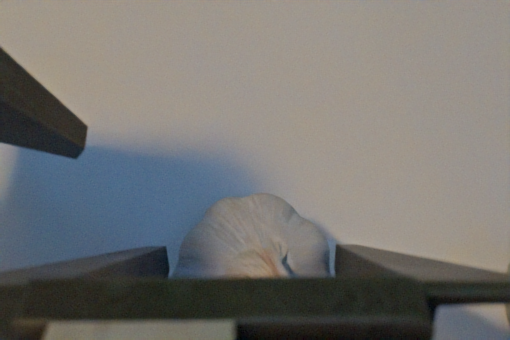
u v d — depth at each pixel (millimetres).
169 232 204
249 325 69
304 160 213
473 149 216
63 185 207
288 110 217
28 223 203
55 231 203
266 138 214
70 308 71
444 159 215
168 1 228
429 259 116
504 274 87
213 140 213
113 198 206
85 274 98
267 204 172
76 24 224
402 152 215
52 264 114
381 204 209
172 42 223
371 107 219
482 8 232
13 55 219
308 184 210
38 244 201
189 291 72
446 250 206
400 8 230
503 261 205
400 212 209
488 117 220
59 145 144
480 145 216
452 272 90
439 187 212
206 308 70
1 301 78
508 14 231
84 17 225
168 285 73
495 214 210
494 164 215
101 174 209
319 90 220
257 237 163
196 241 169
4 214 204
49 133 136
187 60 221
